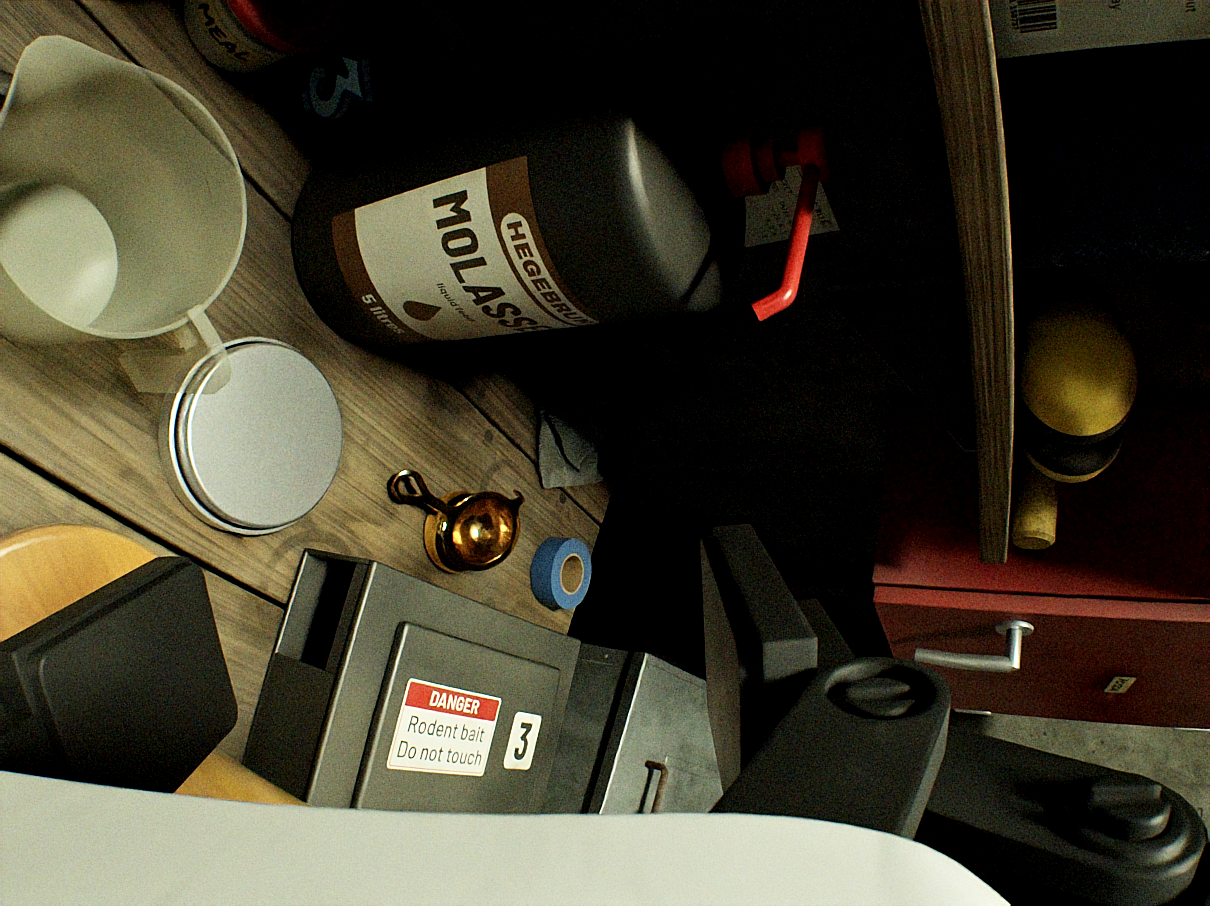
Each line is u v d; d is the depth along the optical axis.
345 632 0.406
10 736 0.061
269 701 0.415
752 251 0.628
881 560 0.663
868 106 0.460
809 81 0.458
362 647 0.405
